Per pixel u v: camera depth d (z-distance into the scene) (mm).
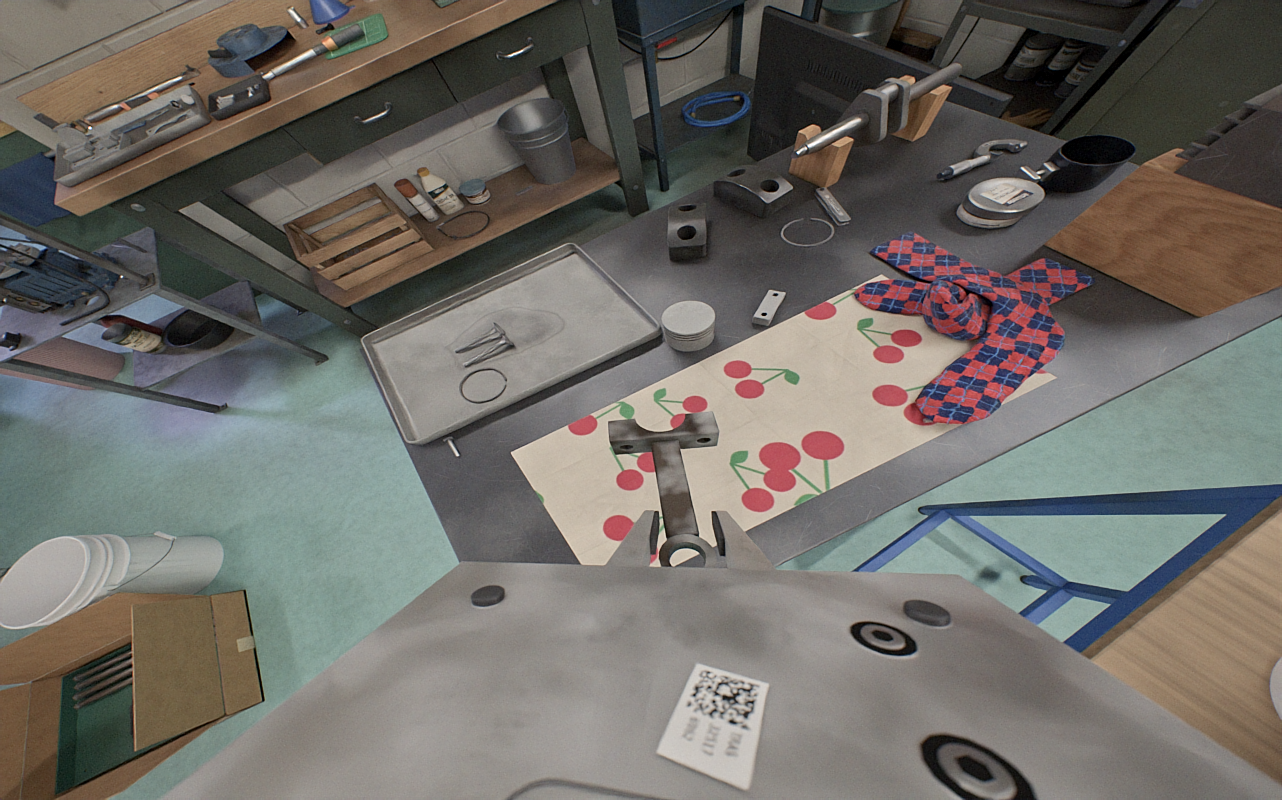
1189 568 383
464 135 1635
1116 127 1111
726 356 465
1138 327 393
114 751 1185
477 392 509
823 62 1200
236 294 1664
